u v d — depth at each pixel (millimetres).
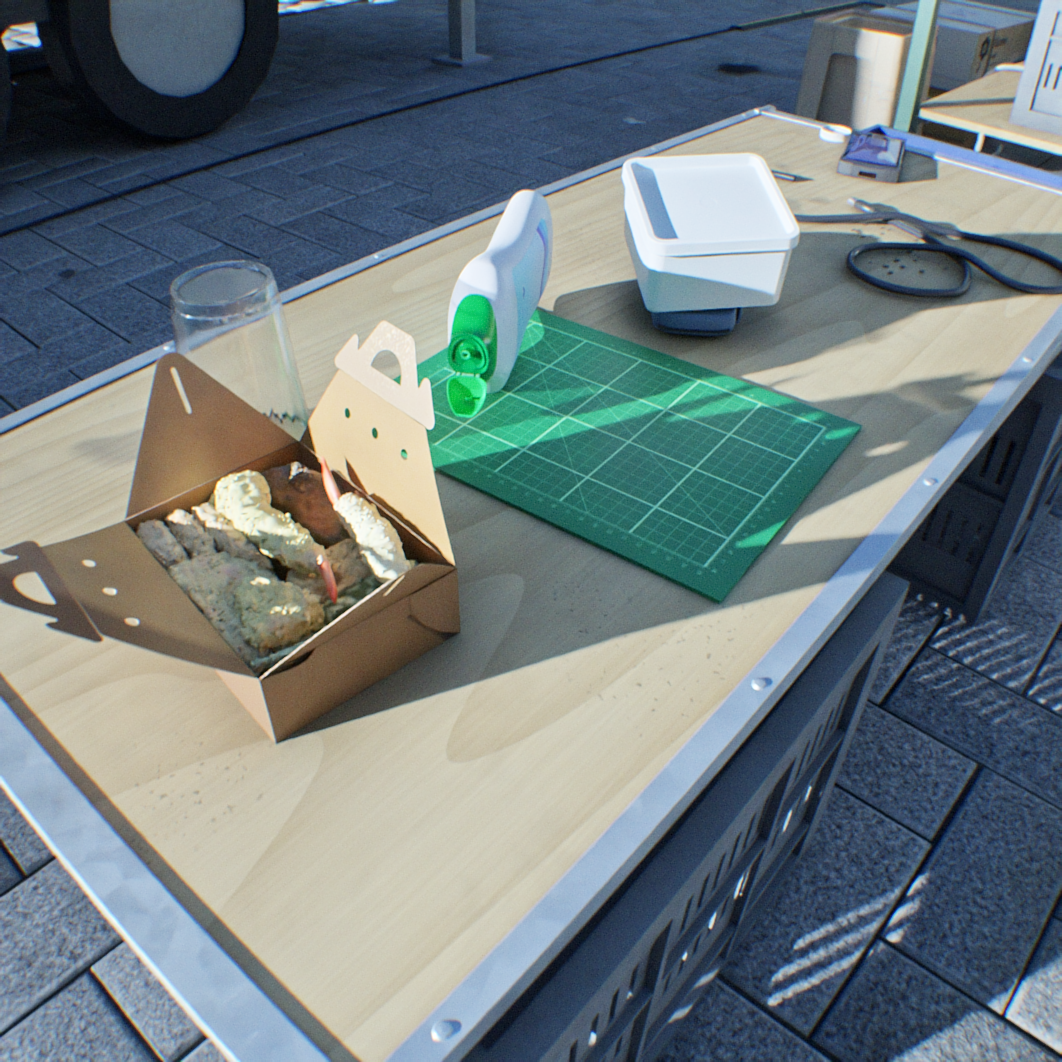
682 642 492
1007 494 881
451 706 457
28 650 478
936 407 677
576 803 415
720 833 442
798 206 993
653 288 706
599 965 391
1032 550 1073
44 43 1975
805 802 685
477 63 2878
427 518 473
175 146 2239
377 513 493
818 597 515
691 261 686
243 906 372
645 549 544
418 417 459
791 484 595
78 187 2018
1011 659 936
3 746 426
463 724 448
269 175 2043
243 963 352
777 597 519
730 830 453
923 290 811
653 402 667
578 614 507
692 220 697
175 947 354
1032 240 948
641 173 737
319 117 2419
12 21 1850
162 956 350
